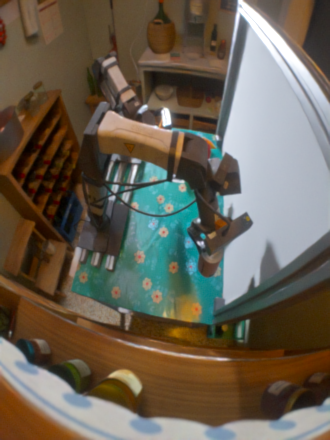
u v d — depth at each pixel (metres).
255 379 0.279
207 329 1.300
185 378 0.286
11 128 0.727
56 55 1.221
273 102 0.361
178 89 1.849
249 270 0.443
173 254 0.731
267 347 0.780
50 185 1.204
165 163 0.371
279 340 0.690
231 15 1.326
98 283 0.669
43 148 1.190
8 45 0.682
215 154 0.974
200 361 0.300
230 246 0.653
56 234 1.286
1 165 0.756
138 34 1.458
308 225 0.226
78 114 1.806
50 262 1.251
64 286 1.415
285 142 0.309
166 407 0.261
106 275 0.685
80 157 0.372
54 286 1.174
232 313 0.418
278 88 0.333
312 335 0.481
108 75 0.646
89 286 0.662
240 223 0.390
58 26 1.107
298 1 0.594
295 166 0.272
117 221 0.747
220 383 0.280
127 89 0.659
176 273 0.698
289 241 0.275
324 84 0.166
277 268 0.304
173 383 0.282
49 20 0.974
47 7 0.885
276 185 0.342
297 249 0.248
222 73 1.385
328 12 0.586
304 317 0.553
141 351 0.306
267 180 0.388
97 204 0.559
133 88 1.935
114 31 1.473
